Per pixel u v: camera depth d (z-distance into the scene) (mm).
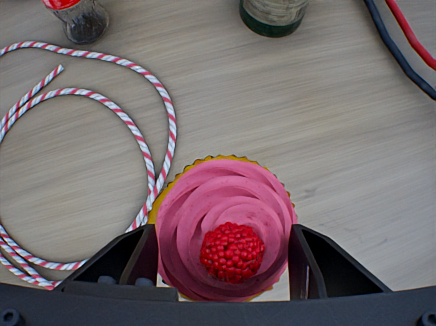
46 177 348
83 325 57
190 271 127
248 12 350
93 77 367
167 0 383
